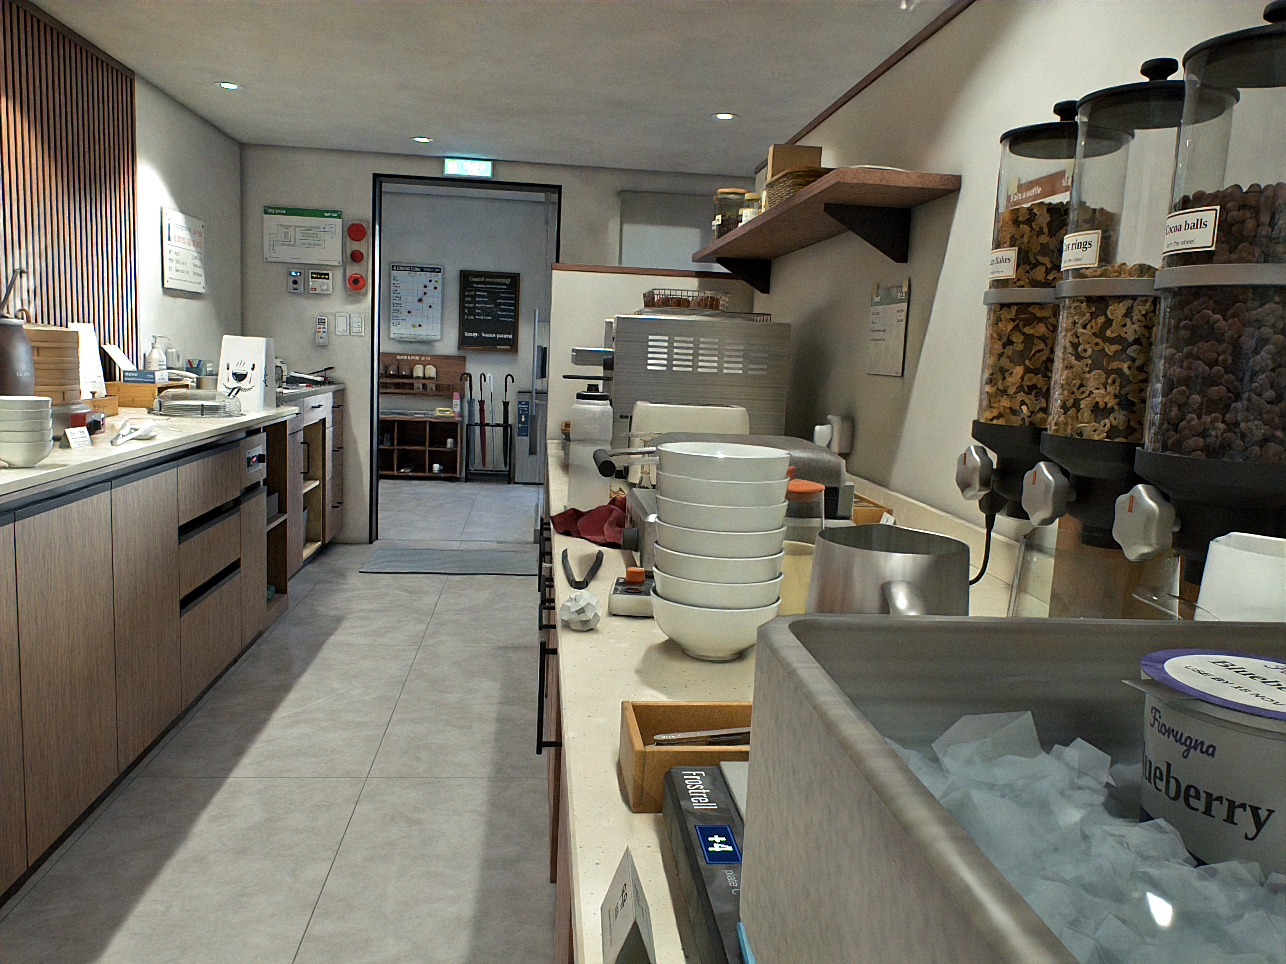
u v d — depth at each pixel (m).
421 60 3.600
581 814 0.657
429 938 1.983
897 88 1.971
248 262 5.452
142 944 1.920
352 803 2.540
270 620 4.012
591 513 1.627
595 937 0.521
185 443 2.847
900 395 1.899
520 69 3.656
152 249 4.201
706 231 5.608
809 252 2.583
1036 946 0.151
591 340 3.221
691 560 0.953
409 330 8.487
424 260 8.431
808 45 3.215
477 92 4.023
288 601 4.422
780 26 3.043
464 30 3.229
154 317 4.247
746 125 4.379
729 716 0.750
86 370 3.502
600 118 4.378
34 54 3.190
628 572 1.201
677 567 0.965
